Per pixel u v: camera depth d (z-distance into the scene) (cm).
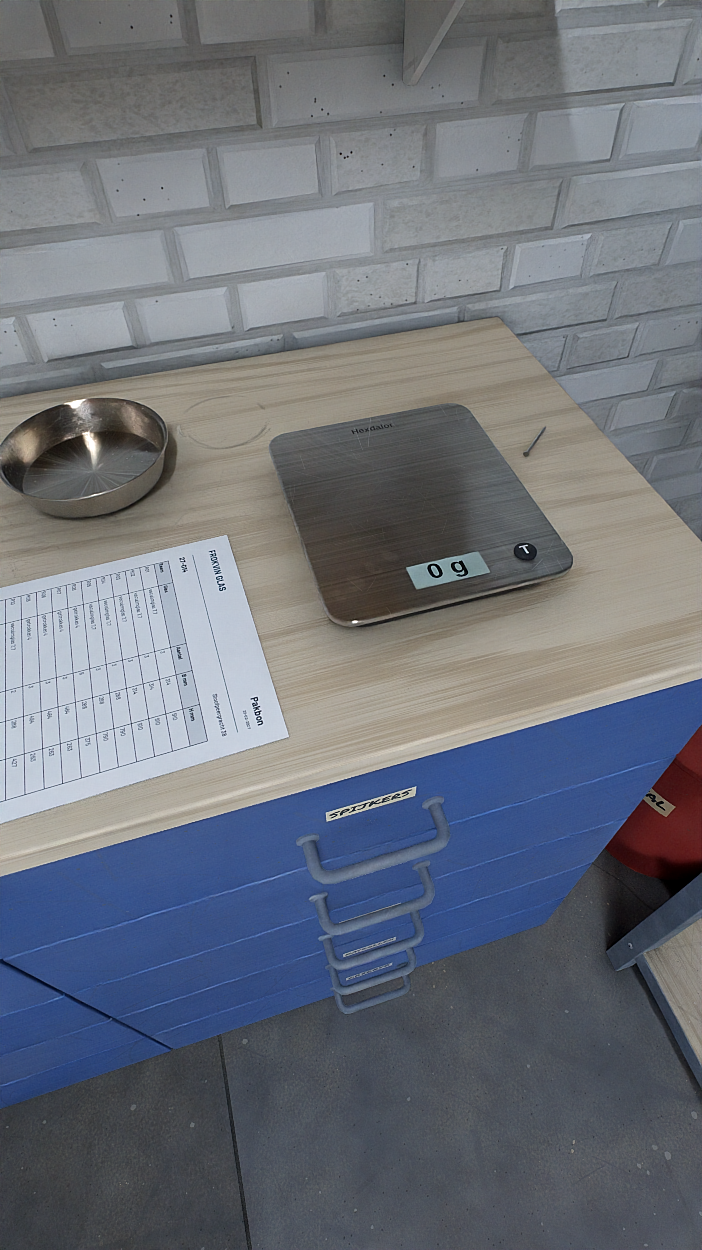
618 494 59.9
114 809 41.6
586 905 124.9
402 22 58.2
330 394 70.8
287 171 64.1
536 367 73.7
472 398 70.0
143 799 42.0
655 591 52.5
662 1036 111.5
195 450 64.9
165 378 73.2
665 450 111.1
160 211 63.5
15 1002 63.7
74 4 51.4
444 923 91.7
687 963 105.9
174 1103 106.6
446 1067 109.2
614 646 49.1
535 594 52.5
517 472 62.1
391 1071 108.9
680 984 104.0
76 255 64.2
